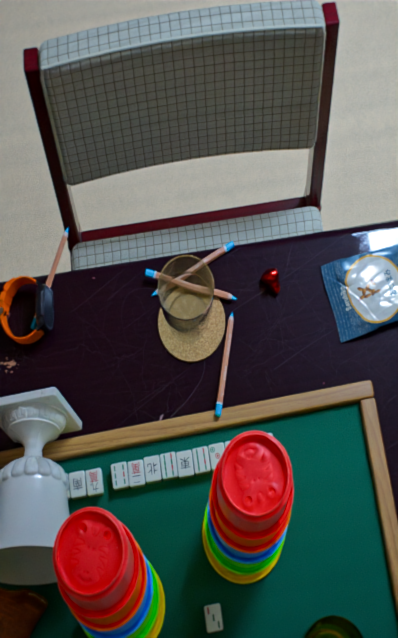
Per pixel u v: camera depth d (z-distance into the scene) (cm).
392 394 122.4
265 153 196.7
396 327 124.9
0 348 125.1
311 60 133.3
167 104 137.2
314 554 115.9
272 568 115.5
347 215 192.5
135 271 127.7
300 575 115.2
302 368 123.6
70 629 114.0
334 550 116.0
